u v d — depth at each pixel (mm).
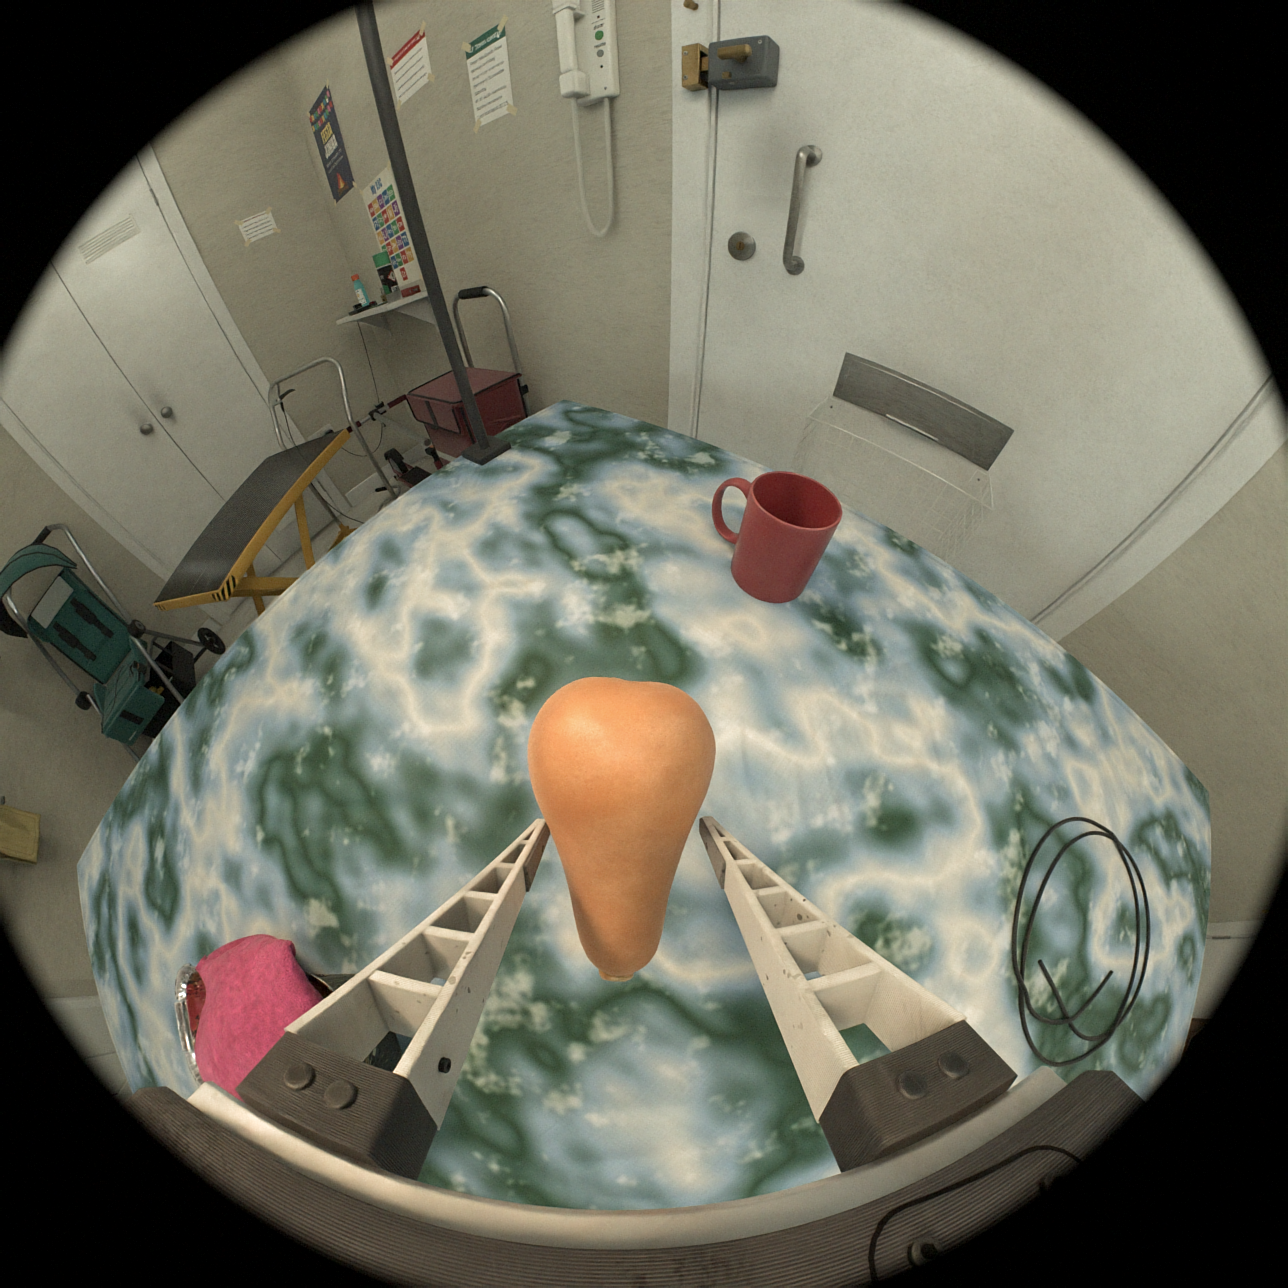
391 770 257
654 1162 101
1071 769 213
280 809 232
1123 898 130
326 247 780
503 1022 161
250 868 199
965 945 160
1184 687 256
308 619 347
